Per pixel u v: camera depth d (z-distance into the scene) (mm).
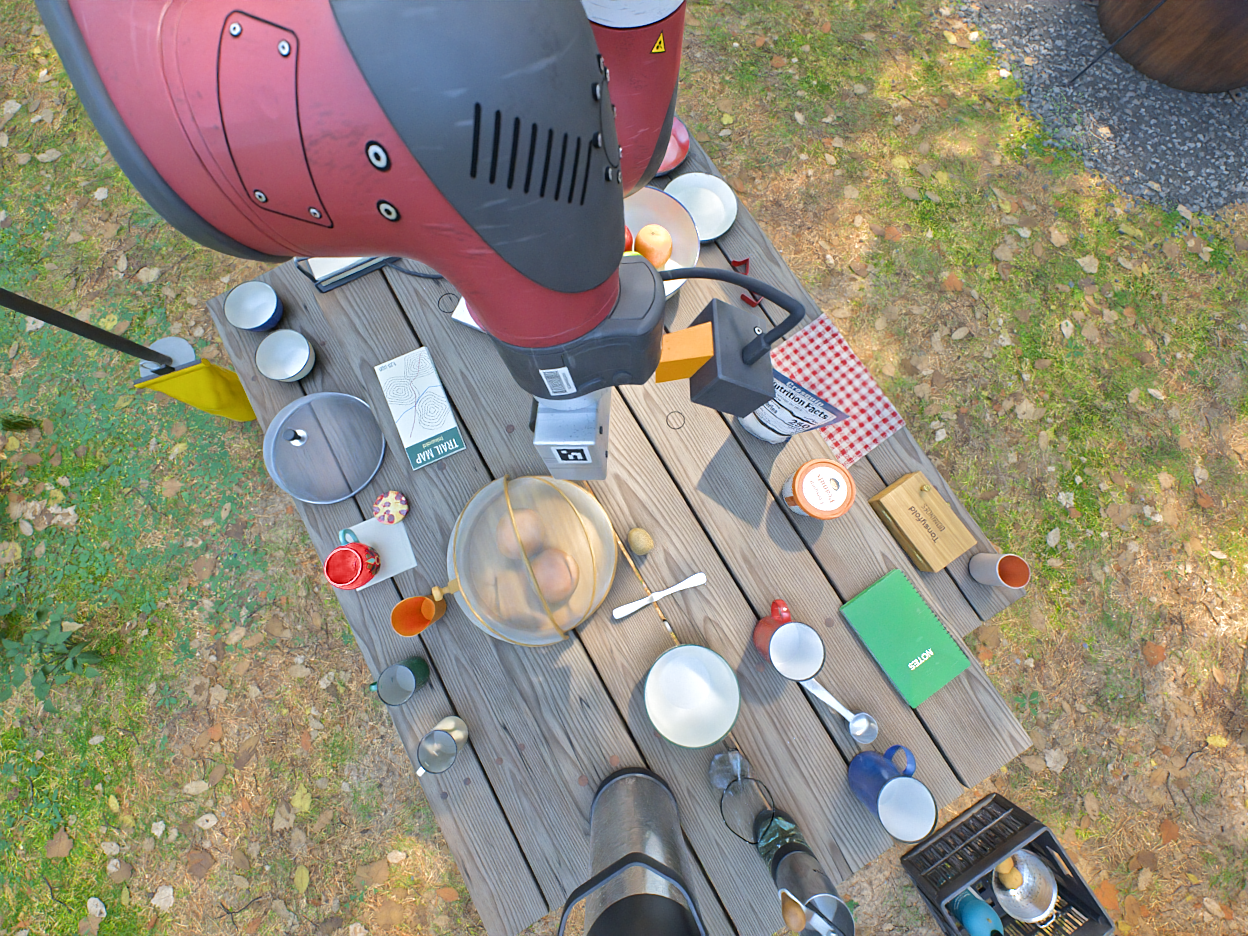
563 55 120
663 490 732
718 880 628
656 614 695
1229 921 1250
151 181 147
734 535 718
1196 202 1680
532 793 926
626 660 683
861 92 1778
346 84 120
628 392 764
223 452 1511
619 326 212
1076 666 1378
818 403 576
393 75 114
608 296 203
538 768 934
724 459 741
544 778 931
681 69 1805
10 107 1779
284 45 120
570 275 169
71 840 1295
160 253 1654
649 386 765
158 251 1657
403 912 1259
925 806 591
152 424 1531
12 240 1667
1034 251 1643
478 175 130
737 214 1181
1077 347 1573
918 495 988
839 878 628
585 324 203
